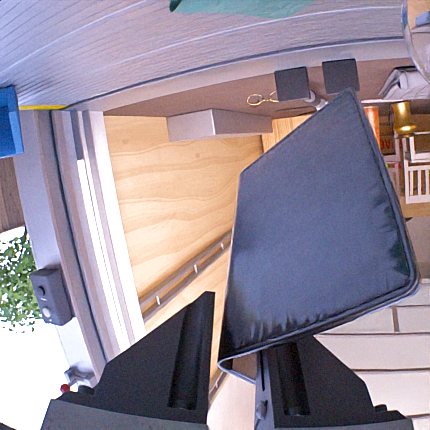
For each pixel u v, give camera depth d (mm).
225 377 1638
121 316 935
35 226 752
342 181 111
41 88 516
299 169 135
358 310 81
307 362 105
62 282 760
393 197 89
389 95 1060
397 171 3246
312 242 108
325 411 87
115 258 898
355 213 99
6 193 3530
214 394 1512
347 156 115
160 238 1244
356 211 99
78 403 81
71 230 799
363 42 501
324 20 390
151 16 325
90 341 826
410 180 3244
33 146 697
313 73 764
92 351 828
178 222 1369
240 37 444
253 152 2341
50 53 364
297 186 130
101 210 872
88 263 824
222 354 114
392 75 795
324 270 97
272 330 102
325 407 89
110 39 370
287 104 1433
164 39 408
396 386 2410
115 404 83
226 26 392
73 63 426
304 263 106
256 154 2404
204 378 96
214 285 1650
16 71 390
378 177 98
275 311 105
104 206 869
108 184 918
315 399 91
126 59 468
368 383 2543
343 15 372
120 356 100
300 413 88
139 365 98
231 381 1795
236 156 2025
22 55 340
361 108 122
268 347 103
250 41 465
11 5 205
